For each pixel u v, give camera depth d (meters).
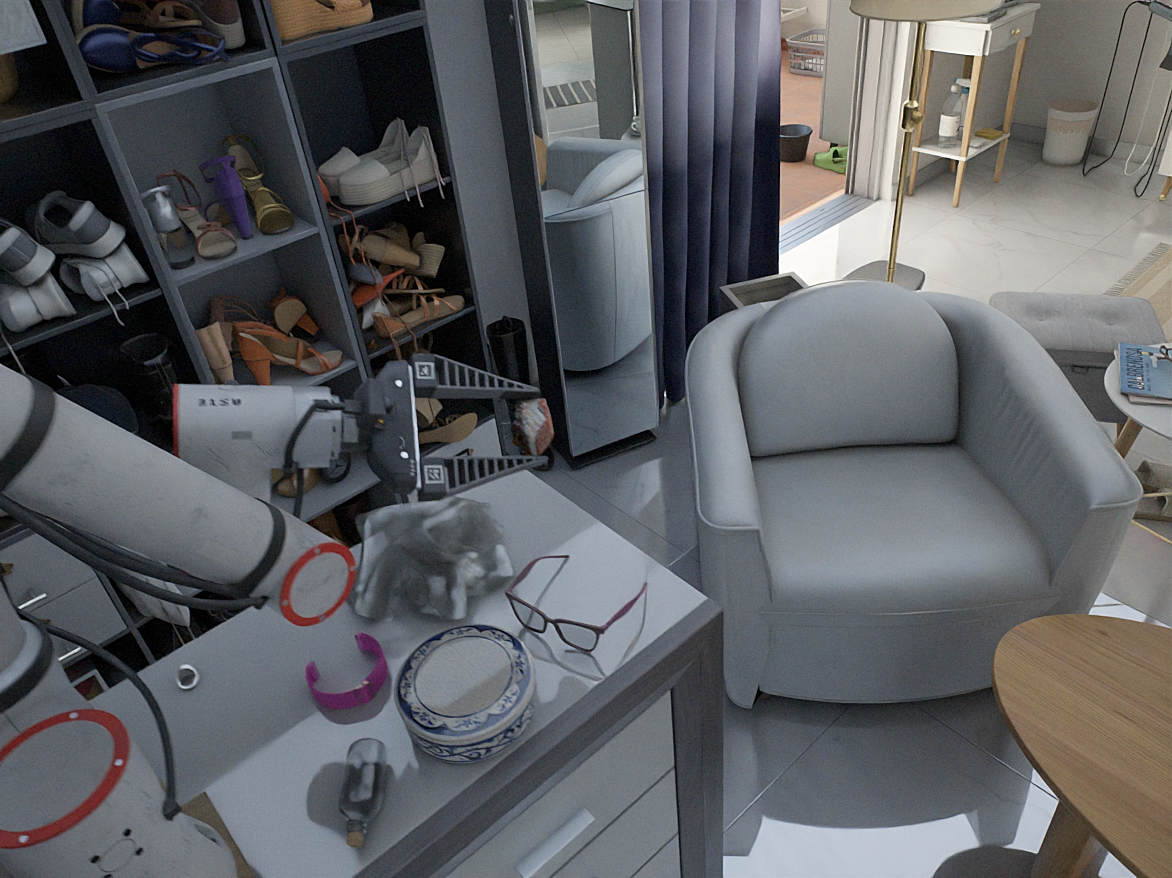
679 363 2.946
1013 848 1.734
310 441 0.822
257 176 1.920
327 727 0.953
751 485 1.748
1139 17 4.049
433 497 0.877
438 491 0.867
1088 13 4.197
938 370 2.062
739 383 2.150
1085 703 1.497
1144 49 4.090
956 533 1.796
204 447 0.789
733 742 1.983
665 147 2.535
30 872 0.654
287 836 0.856
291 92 1.757
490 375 0.935
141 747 0.956
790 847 1.779
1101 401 2.515
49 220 1.763
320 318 2.169
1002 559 1.737
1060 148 4.316
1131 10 4.060
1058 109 4.373
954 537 1.787
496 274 2.820
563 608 1.057
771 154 2.850
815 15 6.287
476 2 2.398
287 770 0.915
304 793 0.892
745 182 2.778
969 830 1.771
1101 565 1.719
